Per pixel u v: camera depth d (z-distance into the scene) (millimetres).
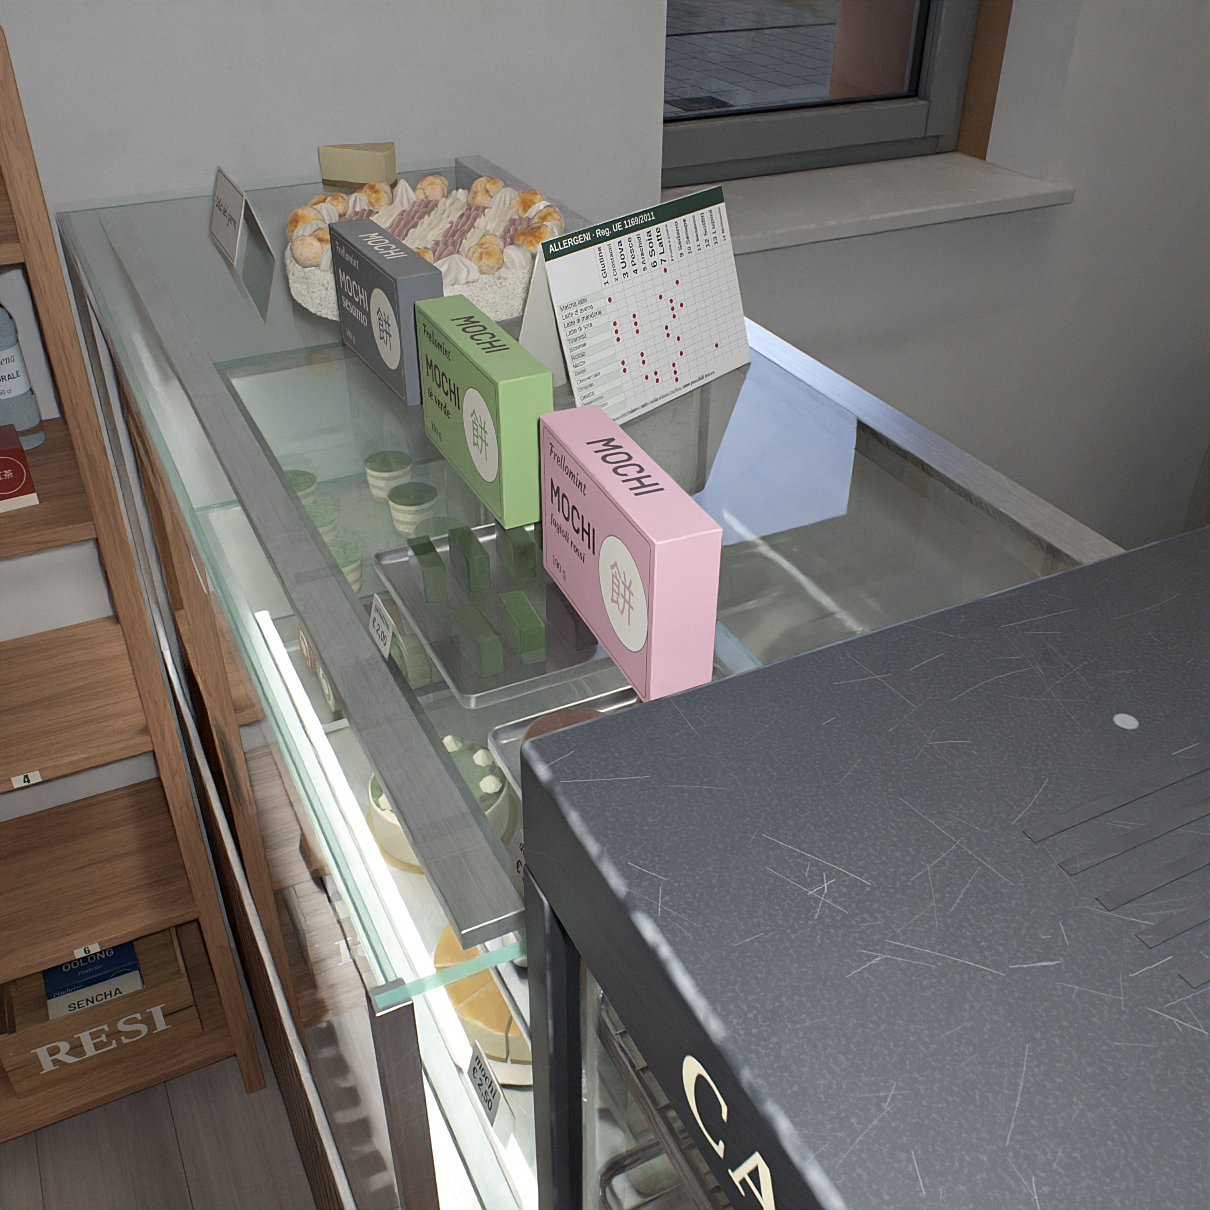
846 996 294
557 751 369
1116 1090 273
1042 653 413
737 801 351
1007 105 2063
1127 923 314
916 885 325
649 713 385
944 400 2187
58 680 1529
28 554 1560
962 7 2019
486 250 1024
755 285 1868
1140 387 2425
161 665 1732
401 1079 493
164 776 1473
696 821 344
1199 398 2534
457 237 1095
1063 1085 274
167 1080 1858
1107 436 2457
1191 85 2070
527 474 740
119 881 1644
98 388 1461
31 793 1741
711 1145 305
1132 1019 289
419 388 899
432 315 787
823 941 308
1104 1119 267
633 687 620
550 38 1529
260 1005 1619
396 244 911
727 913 316
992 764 366
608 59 1577
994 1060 280
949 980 298
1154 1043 284
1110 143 2053
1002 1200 251
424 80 1484
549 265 813
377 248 903
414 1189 537
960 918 315
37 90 1303
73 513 1286
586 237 835
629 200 1695
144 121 1366
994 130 2104
